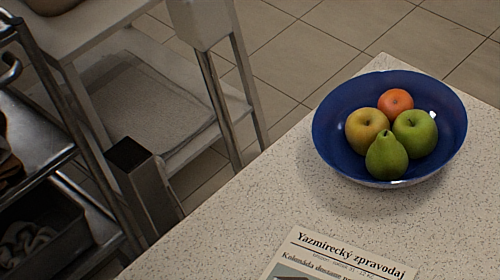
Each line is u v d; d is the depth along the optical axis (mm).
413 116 1258
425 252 1163
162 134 2056
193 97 2150
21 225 1876
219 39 1441
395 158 1205
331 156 1253
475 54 2566
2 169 1587
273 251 1183
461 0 2764
